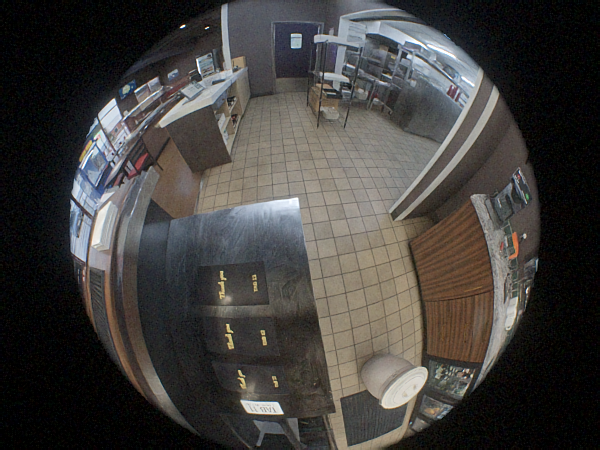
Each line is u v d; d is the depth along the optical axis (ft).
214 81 3.371
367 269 4.006
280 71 7.156
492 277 1.055
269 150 5.755
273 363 1.011
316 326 1.197
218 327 1.089
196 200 4.686
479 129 0.961
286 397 0.814
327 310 3.542
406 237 4.443
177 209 4.527
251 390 0.801
